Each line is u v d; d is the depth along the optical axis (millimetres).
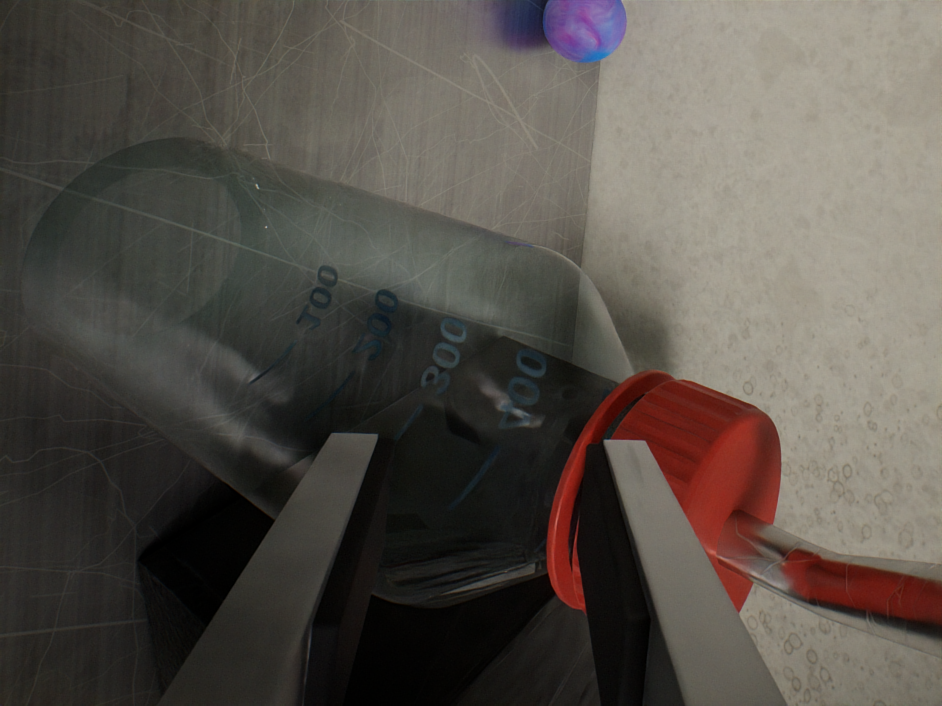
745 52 350
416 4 297
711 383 359
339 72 274
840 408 326
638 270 382
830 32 328
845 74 325
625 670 64
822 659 330
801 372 335
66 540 221
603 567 77
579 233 394
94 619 230
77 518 223
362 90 282
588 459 93
